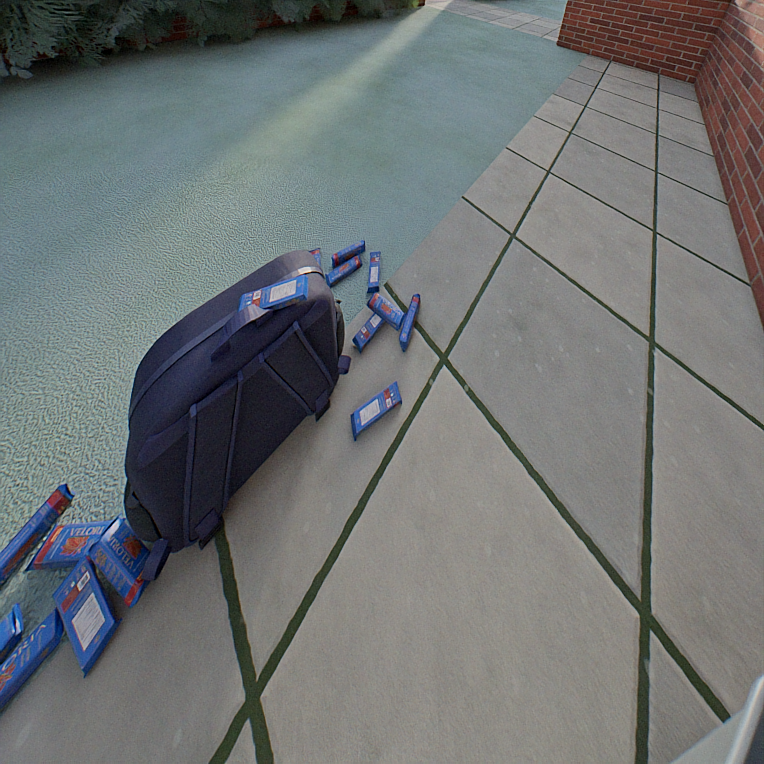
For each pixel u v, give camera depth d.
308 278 0.550
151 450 0.368
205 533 0.463
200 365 0.417
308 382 0.540
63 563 0.444
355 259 0.904
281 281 0.526
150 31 2.163
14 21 1.622
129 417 0.398
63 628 0.403
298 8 2.772
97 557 0.436
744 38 1.798
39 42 1.639
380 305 0.773
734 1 2.292
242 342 0.445
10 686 0.367
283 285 0.503
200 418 0.390
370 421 0.600
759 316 0.874
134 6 2.024
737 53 1.827
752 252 1.009
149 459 0.369
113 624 0.405
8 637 0.393
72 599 0.413
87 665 0.384
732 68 1.822
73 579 0.423
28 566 0.438
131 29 2.075
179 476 0.412
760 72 1.425
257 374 0.462
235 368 0.428
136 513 0.413
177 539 0.447
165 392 0.395
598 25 3.117
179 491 0.421
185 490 0.410
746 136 1.339
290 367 0.490
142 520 0.416
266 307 0.473
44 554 0.445
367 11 3.546
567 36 3.361
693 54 2.635
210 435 0.409
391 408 0.624
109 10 1.925
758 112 1.307
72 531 0.464
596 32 3.145
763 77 1.376
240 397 0.431
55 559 0.443
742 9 2.030
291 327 0.478
